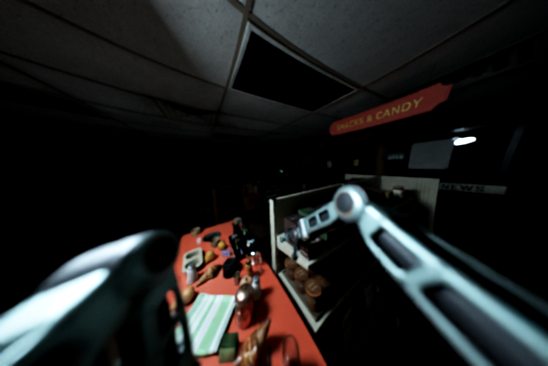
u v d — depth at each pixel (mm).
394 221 236
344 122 1664
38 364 161
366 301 966
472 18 864
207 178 4932
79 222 3642
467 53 1112
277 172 6733
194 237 1305
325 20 691
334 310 738
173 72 999
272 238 903
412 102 1198
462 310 178
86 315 173
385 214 244
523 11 919
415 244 202
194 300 732
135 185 3968
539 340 149
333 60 917
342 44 816
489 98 2117
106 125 2370
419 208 1582
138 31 763
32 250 3099
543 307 183
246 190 4037
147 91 1260
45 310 173
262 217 3607
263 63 887
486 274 201
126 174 3865
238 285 782
